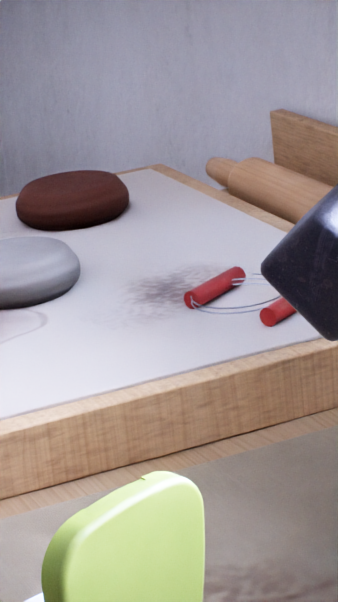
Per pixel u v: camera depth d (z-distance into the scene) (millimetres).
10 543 951
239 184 1573
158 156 2093
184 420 1077
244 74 1802
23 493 1045
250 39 1768
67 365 1122
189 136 1984
